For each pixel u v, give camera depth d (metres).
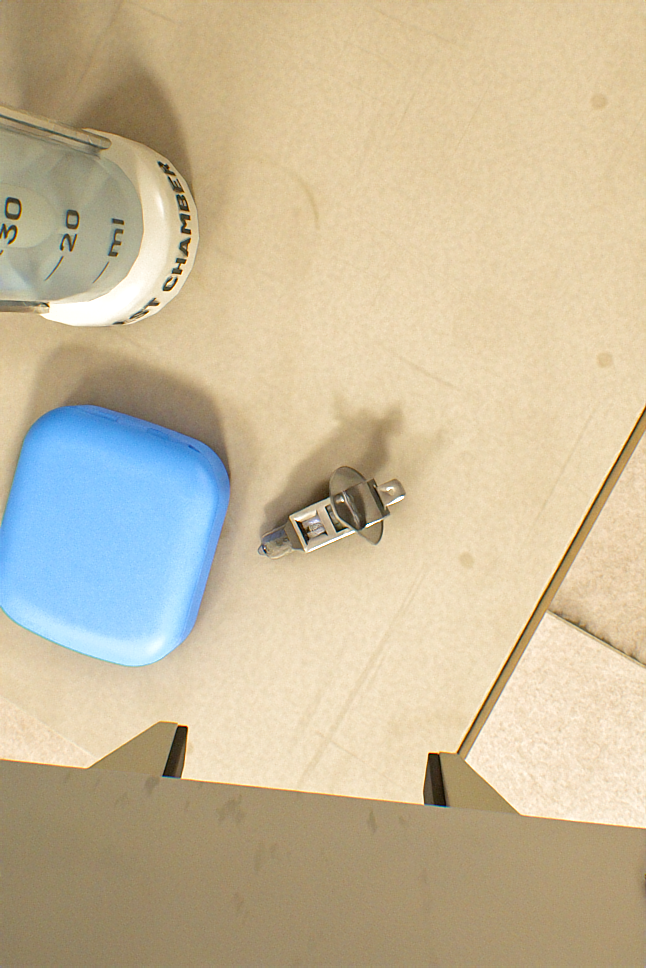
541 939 0.136
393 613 0.359
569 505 0.346
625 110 0.340
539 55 0.345
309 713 0.366
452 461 0.354
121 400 0.378
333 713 0.364
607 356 0.343
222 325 0.369
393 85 0.355
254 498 0.368
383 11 0.355
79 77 0.378
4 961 0.122
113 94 0.376
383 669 0.360
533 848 0.154
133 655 0.359
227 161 0.368
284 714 0.368
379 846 0.150
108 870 0.139
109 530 0.358
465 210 0.351
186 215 0.360
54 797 0.152
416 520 0.357
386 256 0.357
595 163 0.342
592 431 0.344
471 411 0.352
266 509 0.367
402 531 0.358
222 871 0.141
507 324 0.349
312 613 0.365
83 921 0.130
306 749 0.366
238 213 0.367
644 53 0.338
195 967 0.125
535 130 0.346
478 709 0.354
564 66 0.344
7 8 0.383
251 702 0.370
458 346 0.353
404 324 0.356
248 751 0.371
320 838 0.150
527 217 0.347
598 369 0.343
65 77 0.379
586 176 0.343
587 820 1.243
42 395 0.384
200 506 0.353
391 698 0.360
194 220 0.368
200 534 0.355
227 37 0.367
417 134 0.354
